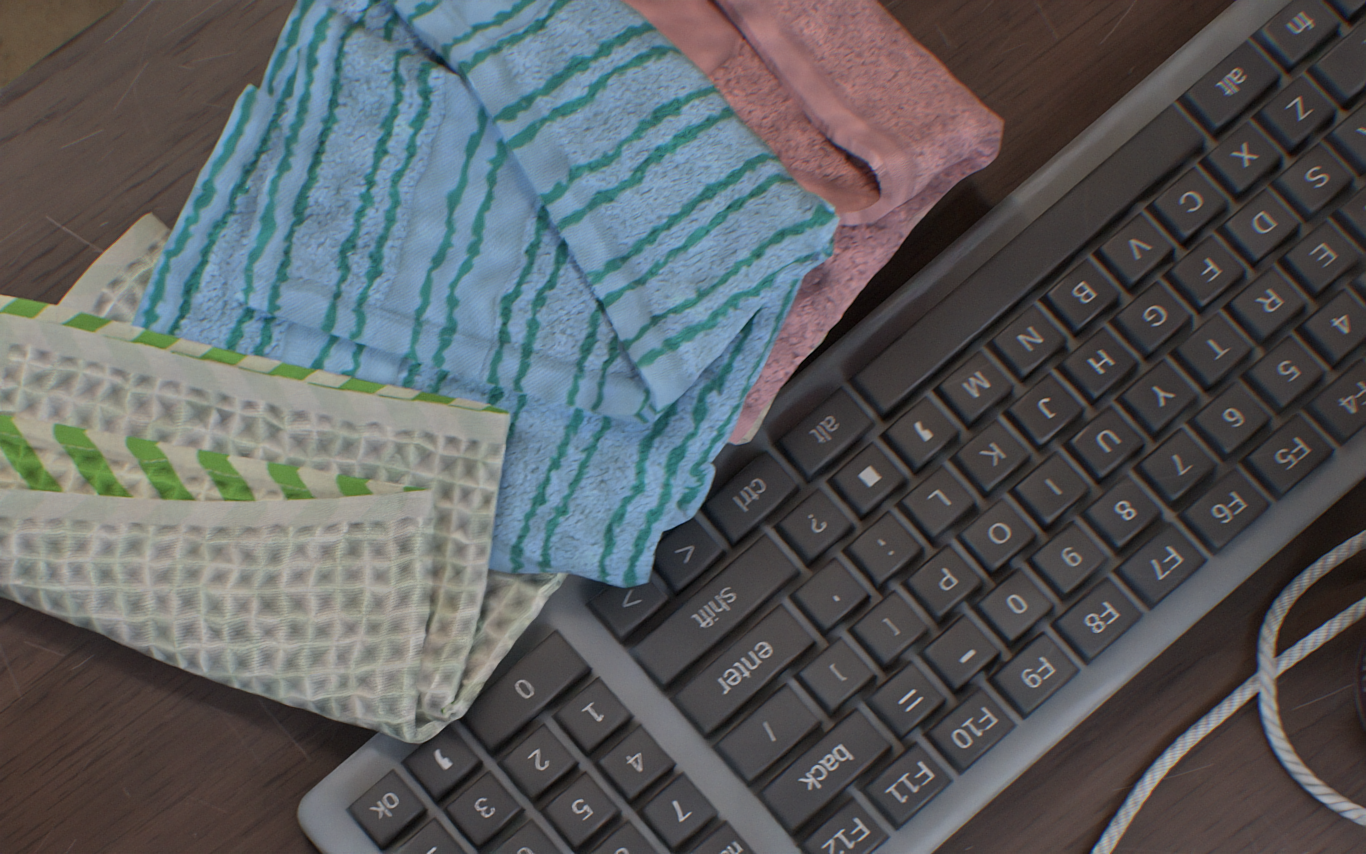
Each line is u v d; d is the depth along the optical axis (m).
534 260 0.732
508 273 0.735
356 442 0.755
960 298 0.770
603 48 0.724
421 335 0.745
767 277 0.698
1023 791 0.769
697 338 0.700
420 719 0.749
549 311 0.730
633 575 0.734
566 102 0.722
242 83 0.797
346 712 0.746
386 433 0.752
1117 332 0.773
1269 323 0.767
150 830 0.764
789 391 0.772
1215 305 0.774
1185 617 0.757
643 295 0.714
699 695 0.750
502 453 0.740
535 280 0.732
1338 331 0.766
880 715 0.751
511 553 0.750
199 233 0.759
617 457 0.726
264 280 0.753
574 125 0.721
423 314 0.744
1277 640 0.777
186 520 0.758
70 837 0.763
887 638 0.752
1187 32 0.803
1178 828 0.768
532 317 0.732
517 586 0.757
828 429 0.764
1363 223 0.772
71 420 0.768
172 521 0.758
